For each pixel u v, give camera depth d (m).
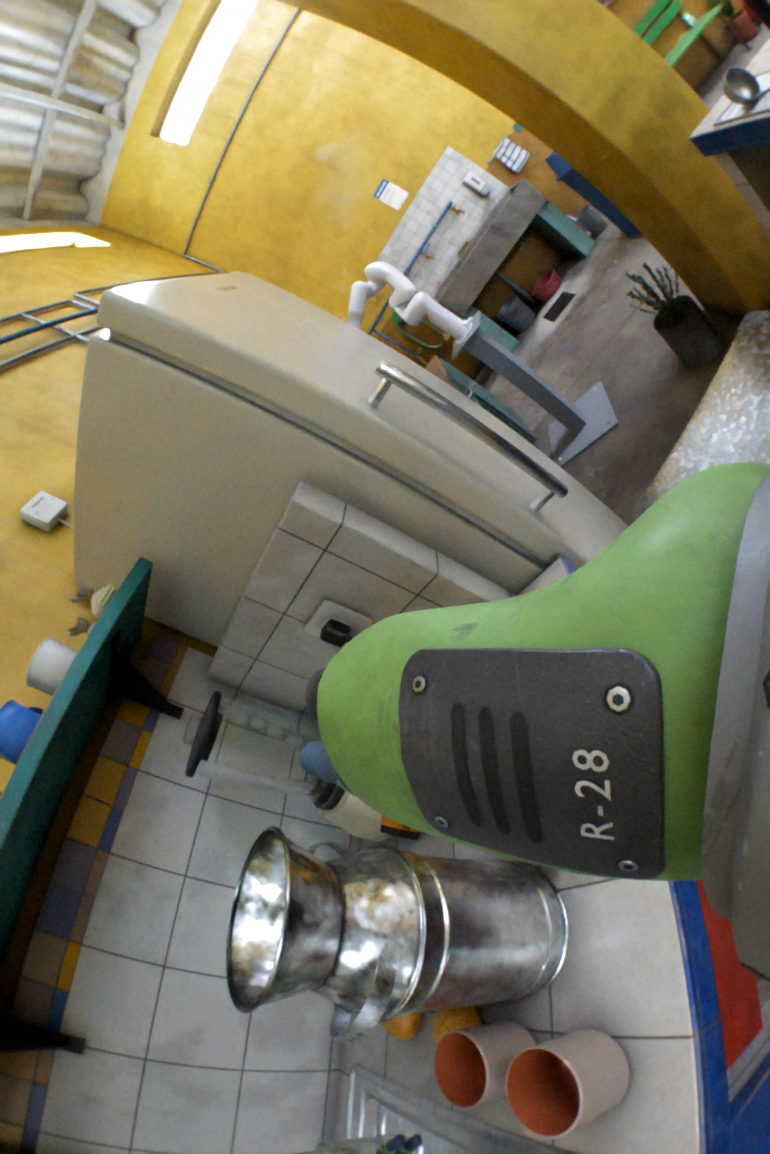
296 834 0.669
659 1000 0.186
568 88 0.615
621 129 0.669
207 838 0.588
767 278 0.851
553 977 0.275
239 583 0.691
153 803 0.579
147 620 0.797
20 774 0.342
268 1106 0.329
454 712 0.053
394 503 0.555
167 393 0.456
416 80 1.863
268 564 0.547
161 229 2.831
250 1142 0.277
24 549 0.720
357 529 0.499
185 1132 0.257
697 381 1.259
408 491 0.540
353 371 0.568
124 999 0.362
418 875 0.294
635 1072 0.158
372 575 0.546
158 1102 0.276
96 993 0.349
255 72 1.821
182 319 0.398
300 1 0.580
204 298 0.487
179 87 1.911
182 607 0.751
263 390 0.452
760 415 0.699
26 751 0.360
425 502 0.550
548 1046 0.188
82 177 2.305
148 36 1.429
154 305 0.389
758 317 0.721
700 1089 0.112
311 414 0.472
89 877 0.452
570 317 2.425
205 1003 0.411
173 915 0.481
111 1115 0.234
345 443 0.509
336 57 1.740
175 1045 0.348
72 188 2.360
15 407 0.926
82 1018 0.315
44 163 1.821
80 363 1.216
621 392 1.705
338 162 2.440
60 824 0.484
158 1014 0.370
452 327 1.655
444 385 0.891
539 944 0.277
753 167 0.387
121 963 0.396
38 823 0.402
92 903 0.431
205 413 0.476
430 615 0.072
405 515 0.567
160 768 0.622
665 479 0.960
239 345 0.421
